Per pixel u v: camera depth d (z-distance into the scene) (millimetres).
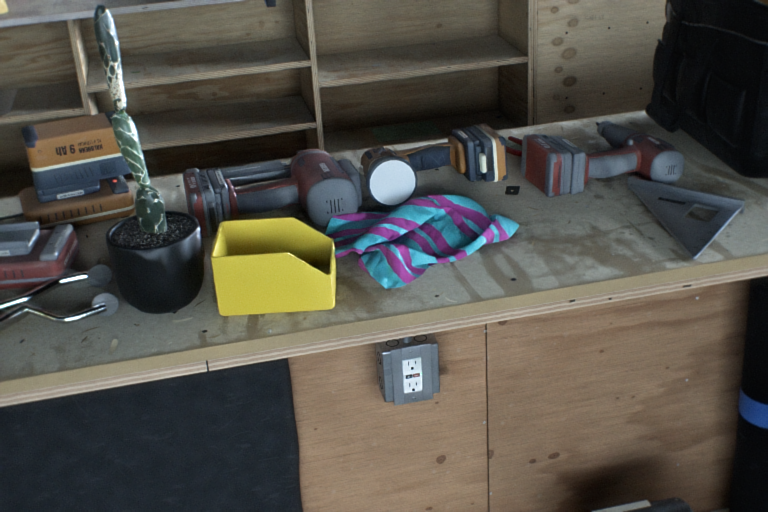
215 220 1518
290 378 1775
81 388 1242
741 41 1543
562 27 3229
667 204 1520
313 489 1901
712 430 2064
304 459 1867
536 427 1957
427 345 1749
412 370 1763
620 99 3384
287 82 3409
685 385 1997
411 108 3548
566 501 2057
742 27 1527
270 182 1717
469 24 3465
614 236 1459
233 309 1314
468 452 1946
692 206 1509
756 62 1520
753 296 1856
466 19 3456
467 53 3317
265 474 1850
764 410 1908
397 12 3392
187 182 1545
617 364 1936
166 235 1297
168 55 3236
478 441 1940
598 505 2082
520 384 1905
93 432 1734
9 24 2855
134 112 3337
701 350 1968
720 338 1966
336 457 1881
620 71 3340
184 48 3285
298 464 1856
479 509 2014
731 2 1546
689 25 1698
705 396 2021
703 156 1707
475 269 1394
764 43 1495
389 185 1579
